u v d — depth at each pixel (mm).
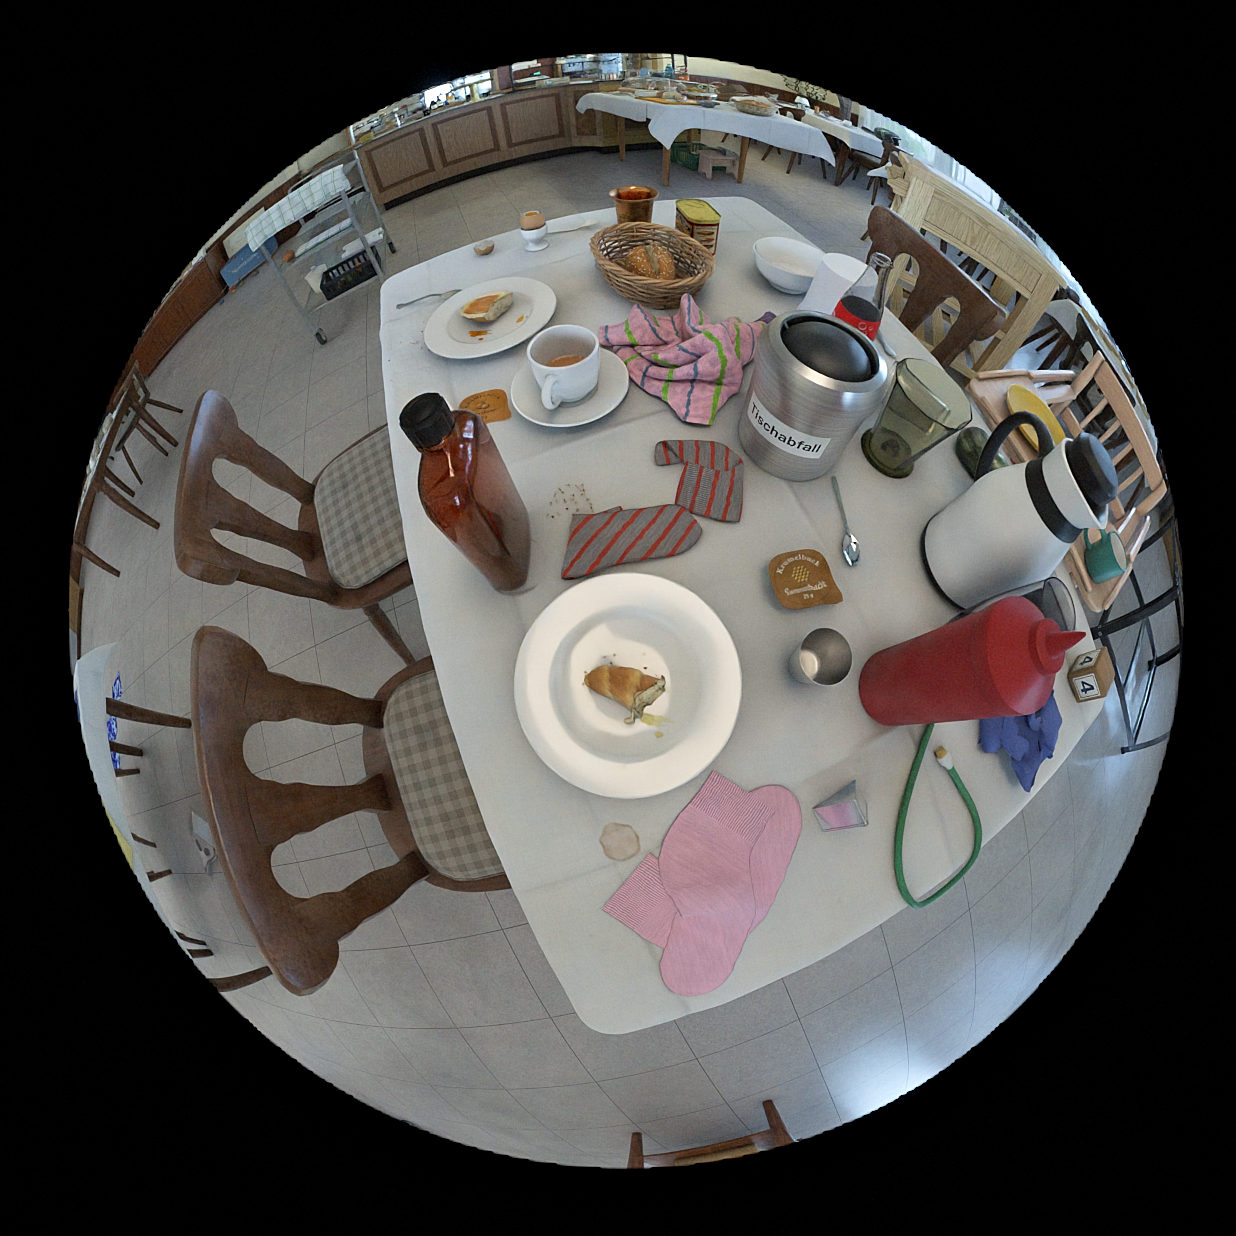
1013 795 339
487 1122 671
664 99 1215
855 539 419
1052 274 559
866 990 846
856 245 1769
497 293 511
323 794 504
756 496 440
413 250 1833
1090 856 832
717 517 428
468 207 1985
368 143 1303
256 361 1660
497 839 356
